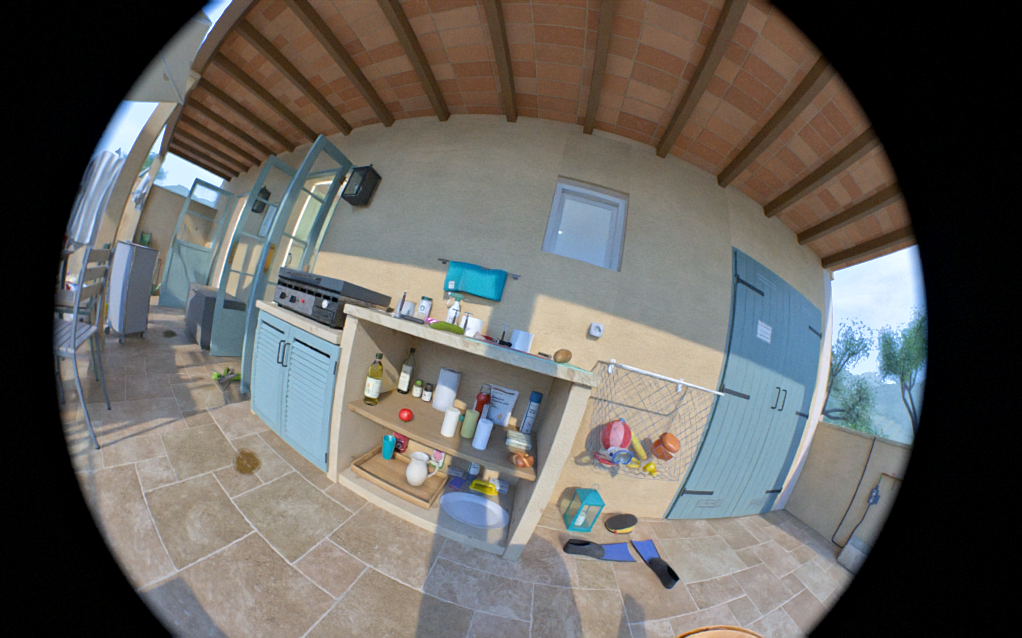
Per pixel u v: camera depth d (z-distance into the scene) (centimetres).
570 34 60.6
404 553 69.4
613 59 68.7
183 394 73.1
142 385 43.2
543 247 147.9
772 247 104.9
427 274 150.5
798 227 87.5
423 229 152.7
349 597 39.6
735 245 114.0
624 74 76.5
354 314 90.8
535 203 140.7
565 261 136.5
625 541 94.7
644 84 77.1
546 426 105.2
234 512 43.0
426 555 72.0
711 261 118.7
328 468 95.2
